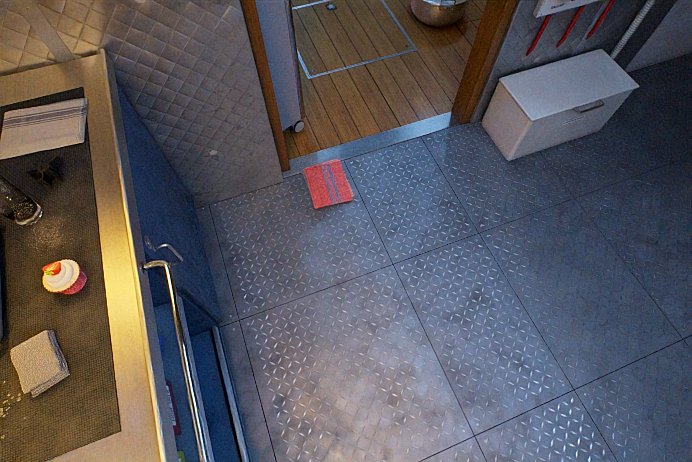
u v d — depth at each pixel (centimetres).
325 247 181.4
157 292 112.2
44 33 103.5
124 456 66.4
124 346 74.7
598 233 185.7
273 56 164.4
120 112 106.0
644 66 237.4
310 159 204.5
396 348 160.7
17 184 91.1
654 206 192.8
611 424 148.3
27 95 104.5
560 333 163.9
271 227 186.1
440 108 221.9
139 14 108.3
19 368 69.9
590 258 179.7
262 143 168.9
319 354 159.4
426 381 154.9
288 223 187.1
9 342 74.6
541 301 170.2
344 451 143.7
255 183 190.6
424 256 179.7
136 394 70.8
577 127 200.4
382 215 189.5
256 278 174.3
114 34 110.2
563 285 173.7
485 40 173.7
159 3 107.8
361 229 185.9
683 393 153.5
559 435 146.5
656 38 216.6
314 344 161.2
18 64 107.7
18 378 71.7
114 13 105.8
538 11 159.2
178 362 112.0
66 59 111.0
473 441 145.4
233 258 178.6
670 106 223.5
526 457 143.2
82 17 103.8
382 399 151.8
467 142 210.5
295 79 183.2
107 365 72.8
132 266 80.7
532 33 172.8
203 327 149.0
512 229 186.4
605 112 197.7
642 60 230.7
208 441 101.2
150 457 66.3
